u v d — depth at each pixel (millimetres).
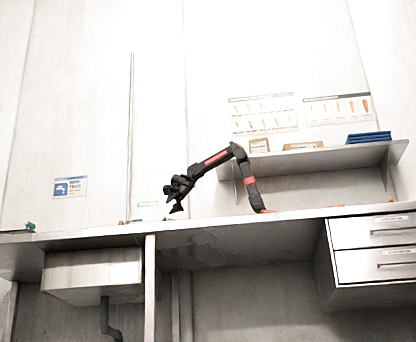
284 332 2413
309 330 2402
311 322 2418
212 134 2990
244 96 3088
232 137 2959
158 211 2800
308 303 2461
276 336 2409
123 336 2505
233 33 3337
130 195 2871
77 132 3127
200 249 2263
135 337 2495
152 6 3554
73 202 2898
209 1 3503
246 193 2781
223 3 3477
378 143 2516
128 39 3436
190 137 3000
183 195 2294
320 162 2661
